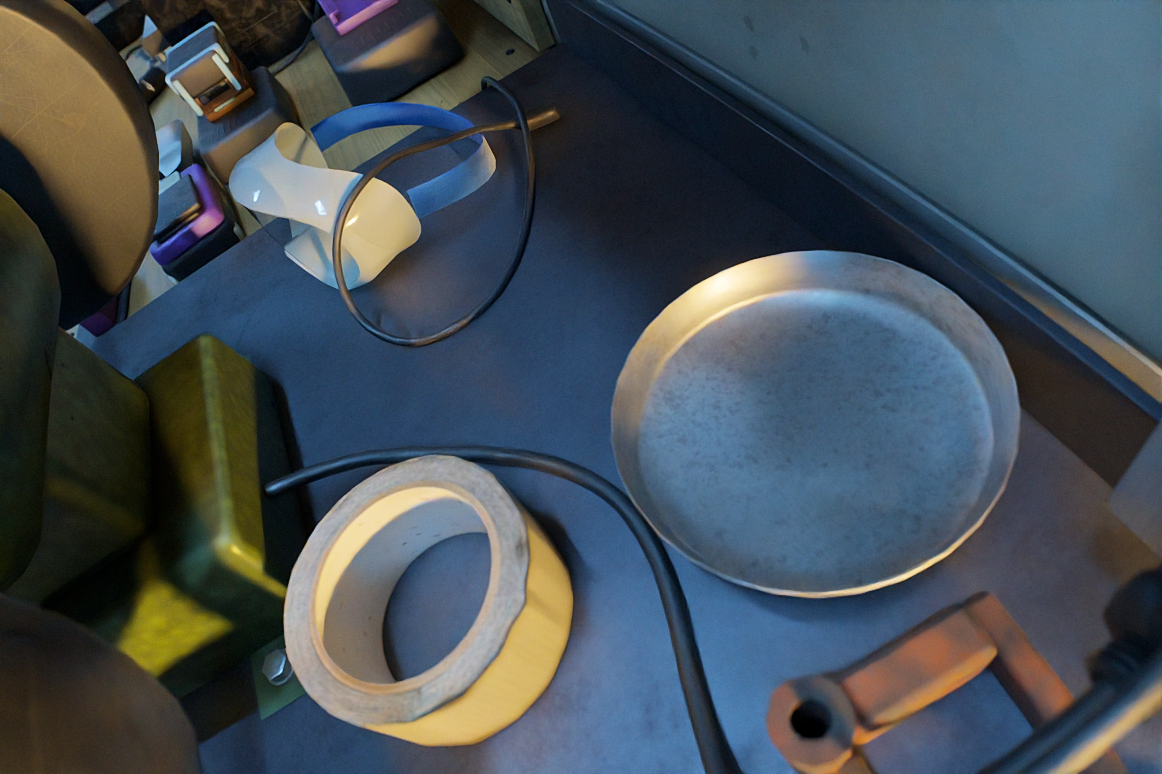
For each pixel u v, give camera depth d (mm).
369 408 375
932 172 260
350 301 390
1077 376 219
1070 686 203
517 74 531
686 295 301
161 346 480
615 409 279
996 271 258
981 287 242
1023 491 243
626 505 283
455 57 654
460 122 489
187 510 287
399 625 294
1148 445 151
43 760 106
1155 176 170
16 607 121
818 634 239
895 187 288
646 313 350
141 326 505
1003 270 254
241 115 660
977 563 235
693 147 412
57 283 299
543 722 252
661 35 413
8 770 98
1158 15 142
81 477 255
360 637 277
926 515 239
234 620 293
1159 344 200
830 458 262
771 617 248
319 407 388
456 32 707
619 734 241
